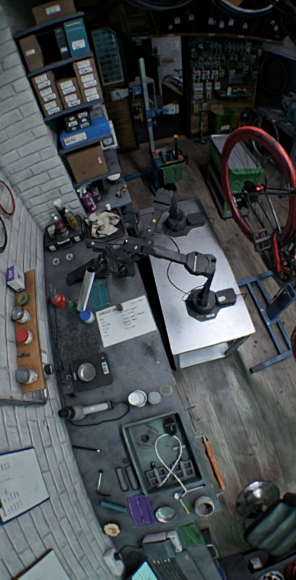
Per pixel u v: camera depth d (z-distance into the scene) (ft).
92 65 2.604
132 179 10.637
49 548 1.230
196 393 6.202
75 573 1.151
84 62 2.510
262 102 10.099
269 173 10.353
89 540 1.904
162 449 3.049
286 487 4.506
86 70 2.648
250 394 6.033
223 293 4.274
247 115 11.300
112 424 3.285
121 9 4.766
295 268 3.386
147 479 2.816
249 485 4.714
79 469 2.913
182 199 9.711
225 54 7.747
